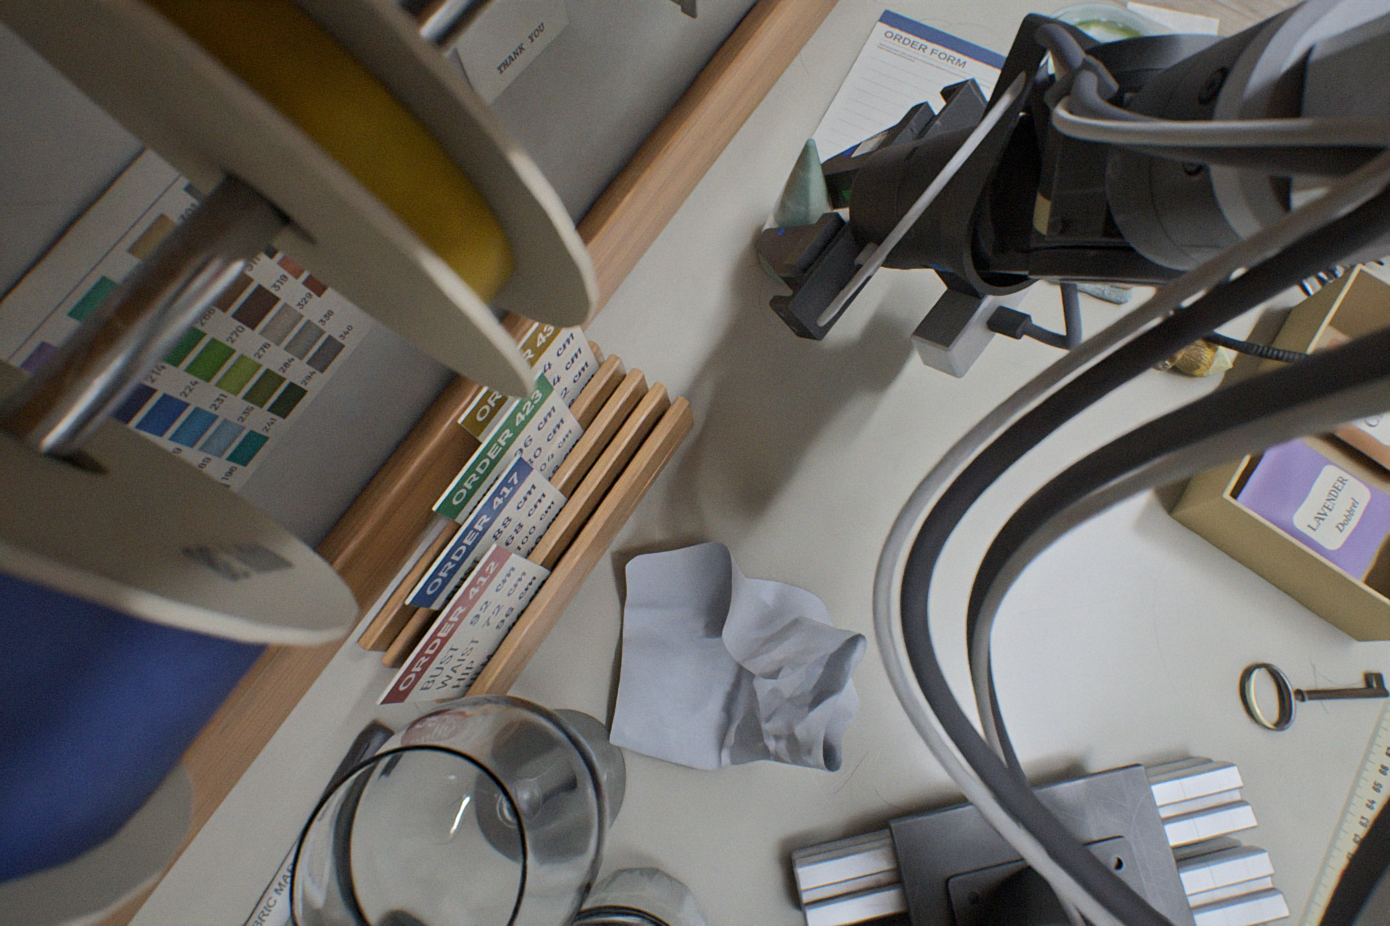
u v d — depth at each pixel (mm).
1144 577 412
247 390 268
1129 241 209
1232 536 397
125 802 97
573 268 110
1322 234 115
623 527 419
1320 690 390
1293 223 115
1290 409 95
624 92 380
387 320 148
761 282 461
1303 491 400
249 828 376
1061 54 220
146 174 199
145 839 106
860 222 337
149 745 94
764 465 429
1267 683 396
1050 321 454
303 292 266
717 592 399
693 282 461
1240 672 398
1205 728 390
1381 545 414
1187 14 1575
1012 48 248
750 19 442
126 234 202
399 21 77
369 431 347
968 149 248
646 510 422
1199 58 177
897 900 340
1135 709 393
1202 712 392
